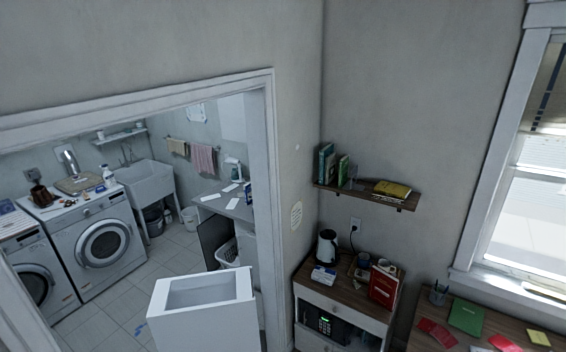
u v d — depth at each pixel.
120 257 2.830
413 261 1.800
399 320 2.055
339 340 1.861
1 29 0.514
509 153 1.361
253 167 1.424
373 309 1.590
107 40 0.664
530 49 1.117
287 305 1.952
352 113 1.641
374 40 1.428
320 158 1.668
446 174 1.487
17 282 0.608
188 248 3.350
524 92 1.177
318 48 1.547
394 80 1.449
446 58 1.292
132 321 2.493
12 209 2.401
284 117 1.401
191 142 3.140
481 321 1.536
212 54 0.937
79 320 2.526
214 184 3.322
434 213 1.604
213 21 0.912
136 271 3.045
